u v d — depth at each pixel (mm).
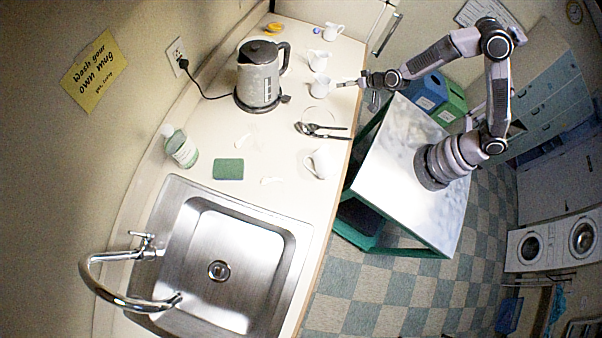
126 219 473
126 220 474
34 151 162
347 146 724
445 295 1453
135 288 472
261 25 885
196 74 621
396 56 1654
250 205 611
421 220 697
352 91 813
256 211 610
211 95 715
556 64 442
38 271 165
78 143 268
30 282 135
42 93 149
